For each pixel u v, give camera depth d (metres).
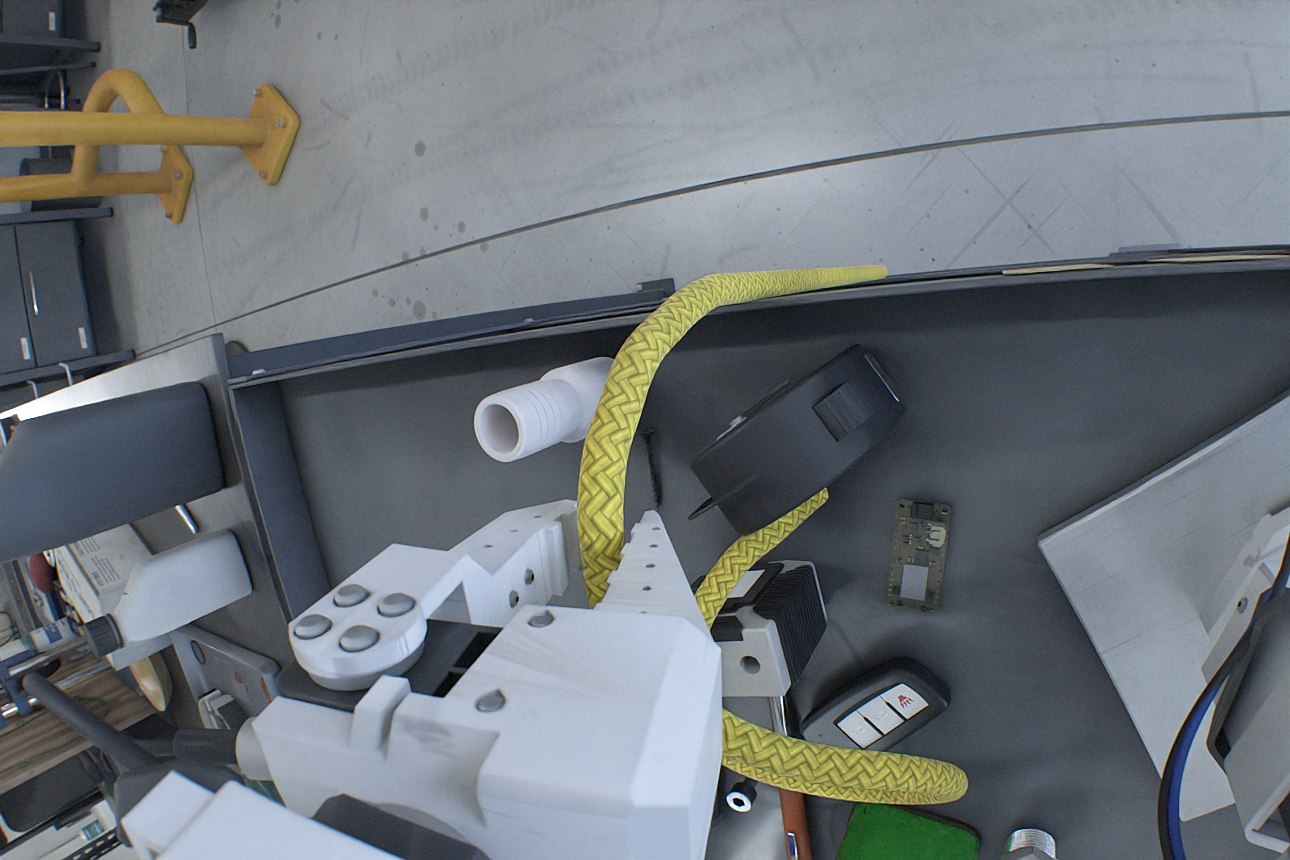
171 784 0.054
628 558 0.139
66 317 2.193
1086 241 0.873
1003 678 0.264
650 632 0.099
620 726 0.080
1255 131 0.709
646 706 0.083
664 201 1.177
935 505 0.260
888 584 0.277
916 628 0.278
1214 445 0.197
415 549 0.121
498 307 1.412
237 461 0.503
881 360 0.259
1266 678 0.143
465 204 1.389
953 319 0.242
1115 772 0.247
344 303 1.657
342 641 0.091
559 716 0.082
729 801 0.303
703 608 0.240
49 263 2.114
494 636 0.108
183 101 1.882
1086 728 0.250
